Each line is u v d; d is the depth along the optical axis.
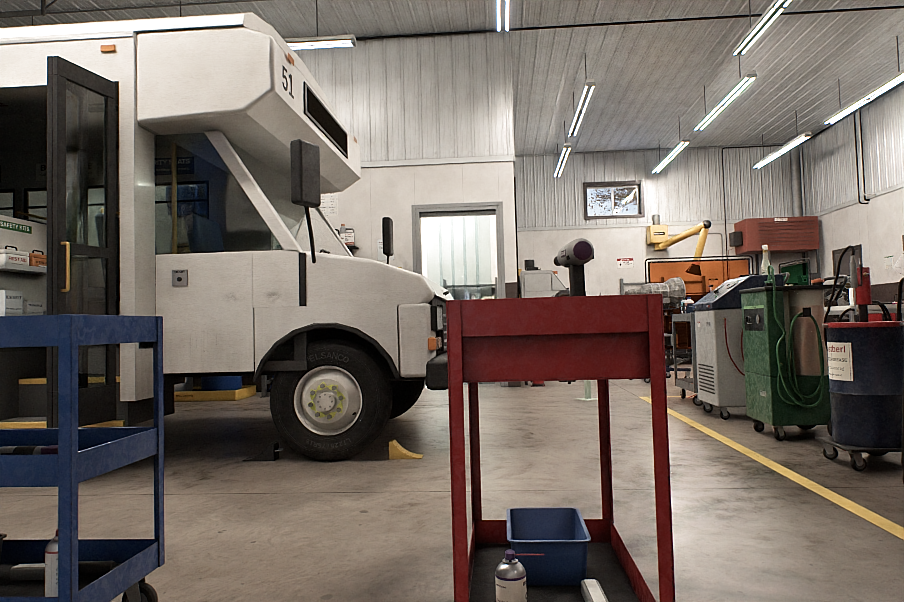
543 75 10.376
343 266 4.064
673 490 3.135
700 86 11.066
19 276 4.303
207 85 3.926
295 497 3.200
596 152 15.110
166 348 4.104
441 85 8.728
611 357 1.341
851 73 10.657
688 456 3.900
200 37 3.943
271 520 2.824
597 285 14.997
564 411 6.015
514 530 1.991
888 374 3.405
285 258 4.077
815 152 14.179
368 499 3.125
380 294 4.040
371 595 2.004
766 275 5.238
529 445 4.391
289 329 4.055
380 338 4.013
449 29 8.680
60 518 1.546
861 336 3.448
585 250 1.662
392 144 8.735
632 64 10.039
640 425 5.096
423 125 8.721
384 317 4.017
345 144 5.631
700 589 1.982
